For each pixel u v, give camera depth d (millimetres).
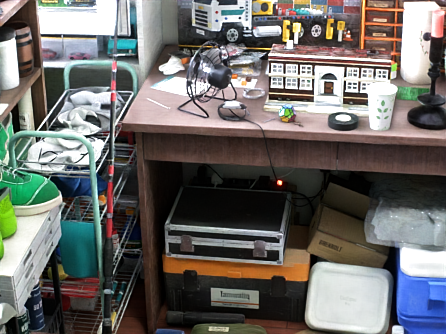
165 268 2975
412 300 2701
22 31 2609
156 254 2949
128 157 3107
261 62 3000
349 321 2896
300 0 2916
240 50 3014
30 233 2295
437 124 2538
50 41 2959
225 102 2604
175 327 2989
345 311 2899
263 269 2928
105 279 2563
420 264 2645
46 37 2955
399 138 2512
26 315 2465
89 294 2660
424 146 2558
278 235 2845
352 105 2657
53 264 2517
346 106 2661
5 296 2158
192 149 2655
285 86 2664
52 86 3286
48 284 2991
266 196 3050
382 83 2549
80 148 2626
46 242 2382
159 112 2659
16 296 2163
